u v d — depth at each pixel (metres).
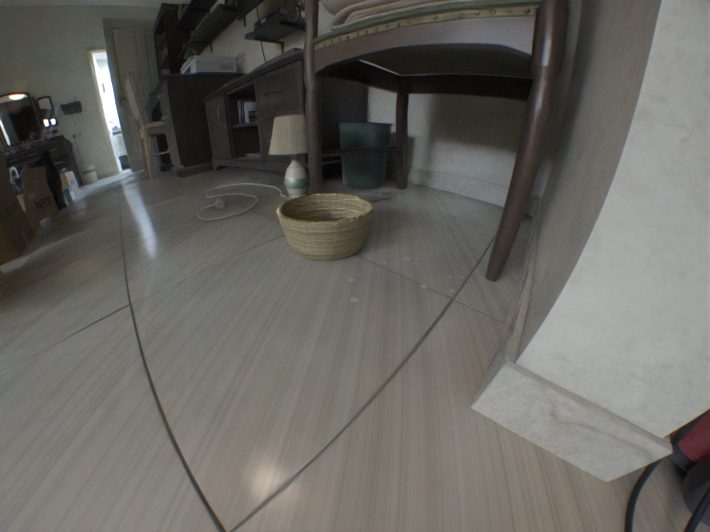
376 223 0.625
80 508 0.101
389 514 0.140
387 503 0.147
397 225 0.617
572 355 0.133
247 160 1.214
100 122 2.439
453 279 0.412
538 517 0.118
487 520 0.126
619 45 0.081
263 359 0.270
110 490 0.122
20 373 0.186
